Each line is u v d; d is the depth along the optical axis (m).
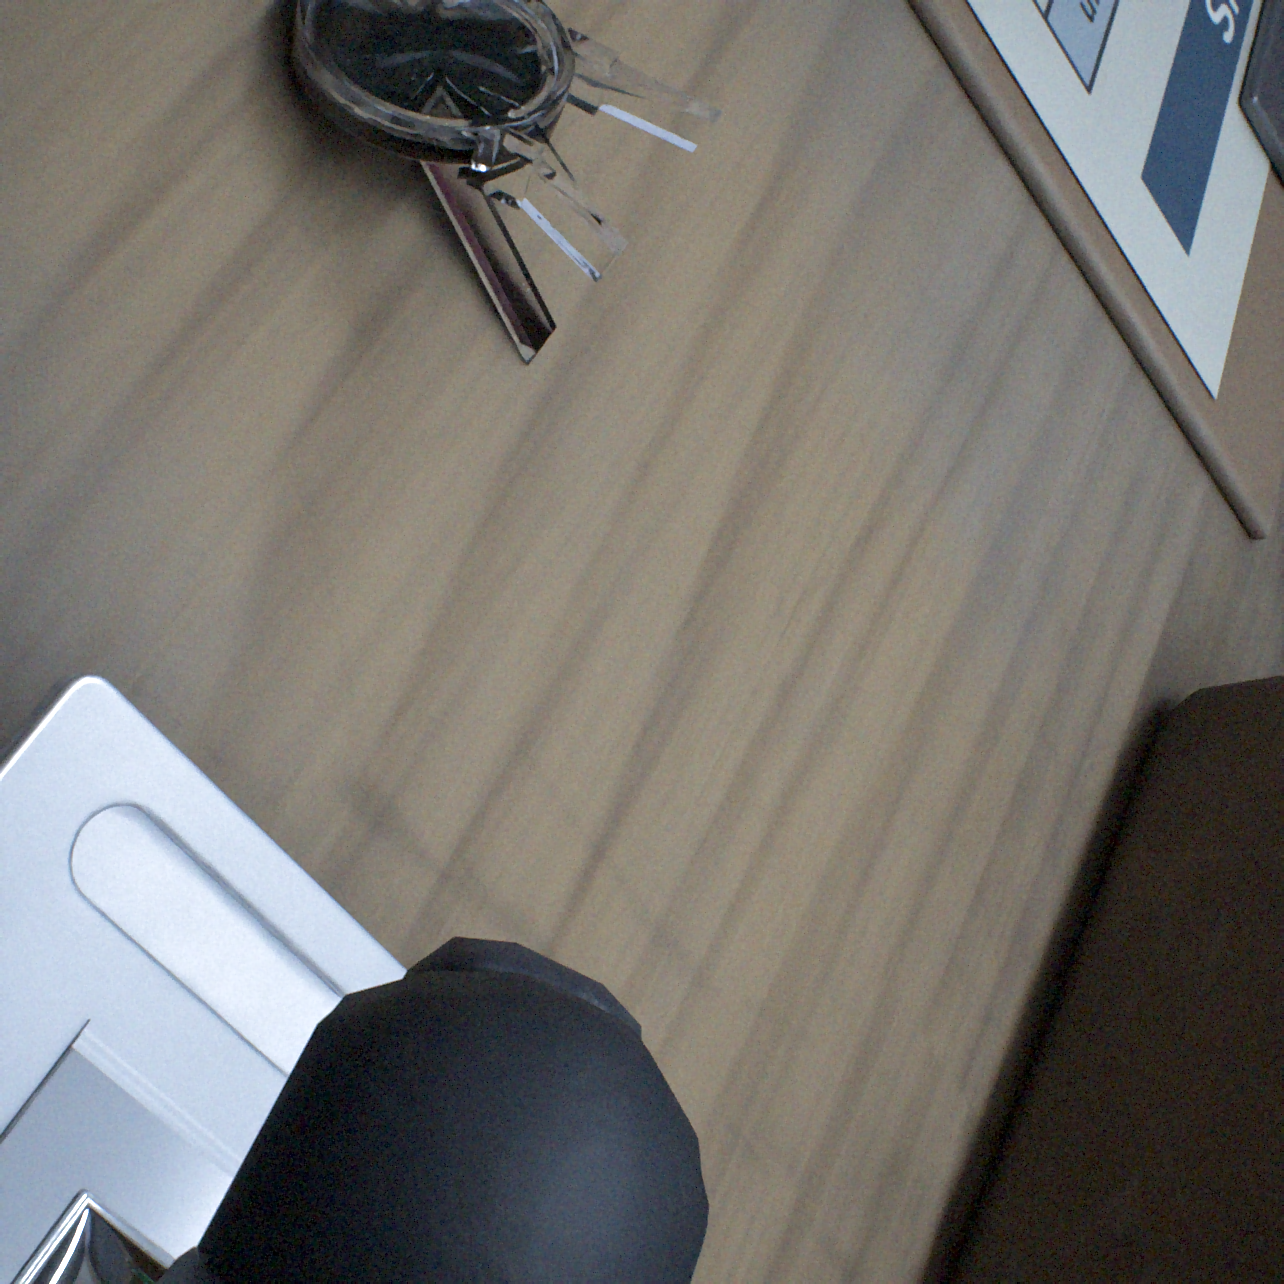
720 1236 0.236
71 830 0.161
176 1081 0.168
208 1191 0.171
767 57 0.279
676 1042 0.235
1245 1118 0.258
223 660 0.196
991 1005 0.285
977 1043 0.281
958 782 0.287
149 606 0.190
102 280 0.192
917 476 0.291
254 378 0.204
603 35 0.253
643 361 0.250
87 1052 0.163
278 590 0.202
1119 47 0.351
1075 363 0.331
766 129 0.277
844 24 0.295
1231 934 0.284
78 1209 0.163
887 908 0.270
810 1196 0.249
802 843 0.258
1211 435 0.356
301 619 0.204
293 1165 0.071
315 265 0.212
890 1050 0.266
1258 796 0.302
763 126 0.276
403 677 0.213
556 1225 0.069
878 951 0.267
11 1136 0.160
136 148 0.197
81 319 0.190
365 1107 0.071
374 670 0.210
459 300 0.227
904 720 0.280
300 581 0.204
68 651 0.183
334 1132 0.071
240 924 0.172
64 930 0.161
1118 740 0.323
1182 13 0.373
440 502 0.220
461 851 0.215
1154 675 0.335
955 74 0.317
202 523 0.196
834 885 0.262
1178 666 0.342
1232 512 0.367
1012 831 0.296
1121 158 0.345
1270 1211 0.245
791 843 0.257
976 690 0.294
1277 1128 0.254
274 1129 0.073
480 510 0.225
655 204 0.256
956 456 0.300
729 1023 0.243
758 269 0.270
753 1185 0.241
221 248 0.203
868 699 0.274
